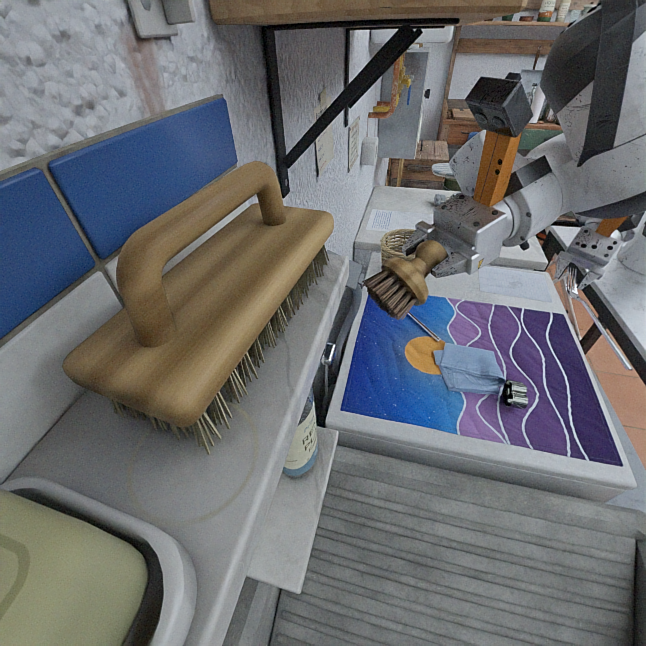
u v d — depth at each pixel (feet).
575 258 1.745
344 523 1.567
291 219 0.607
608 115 0.824
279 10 0.632
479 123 0.935
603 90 0.803
